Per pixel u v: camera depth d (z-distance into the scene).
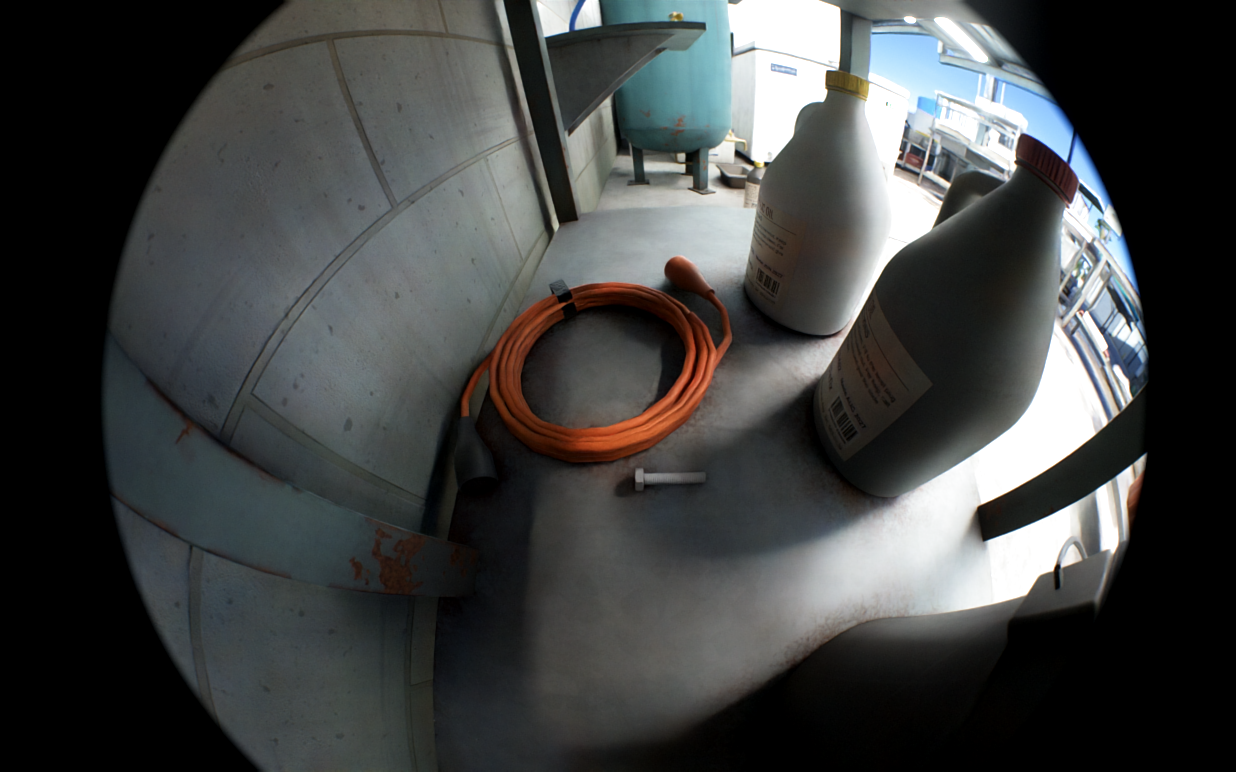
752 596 0.177
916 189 1.631
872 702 0.051
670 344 0.320
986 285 0.063
